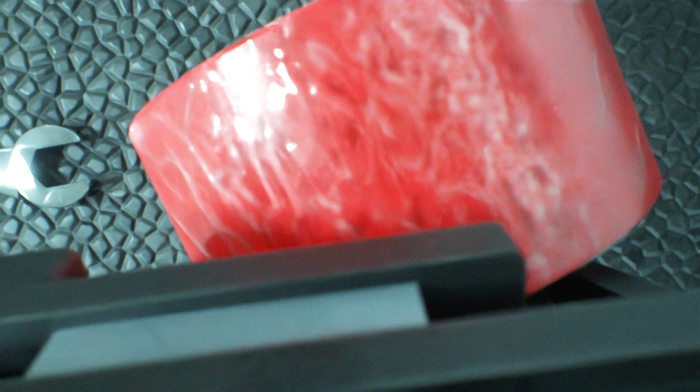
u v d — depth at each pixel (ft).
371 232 0.284
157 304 0.191
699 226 0.660
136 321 0.194
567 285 0.318
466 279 0.192
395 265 0.189
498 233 0.199
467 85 0.276
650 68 0.638
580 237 0.294
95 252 0.644
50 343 0.189
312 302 0.190
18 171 0.612
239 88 0.284
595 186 0.301
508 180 0.282
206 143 0.304
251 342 0.174
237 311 0.191
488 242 0.194
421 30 0.270
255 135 0.288
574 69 0.304
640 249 0.661
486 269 0.190
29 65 0.619
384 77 0.271
